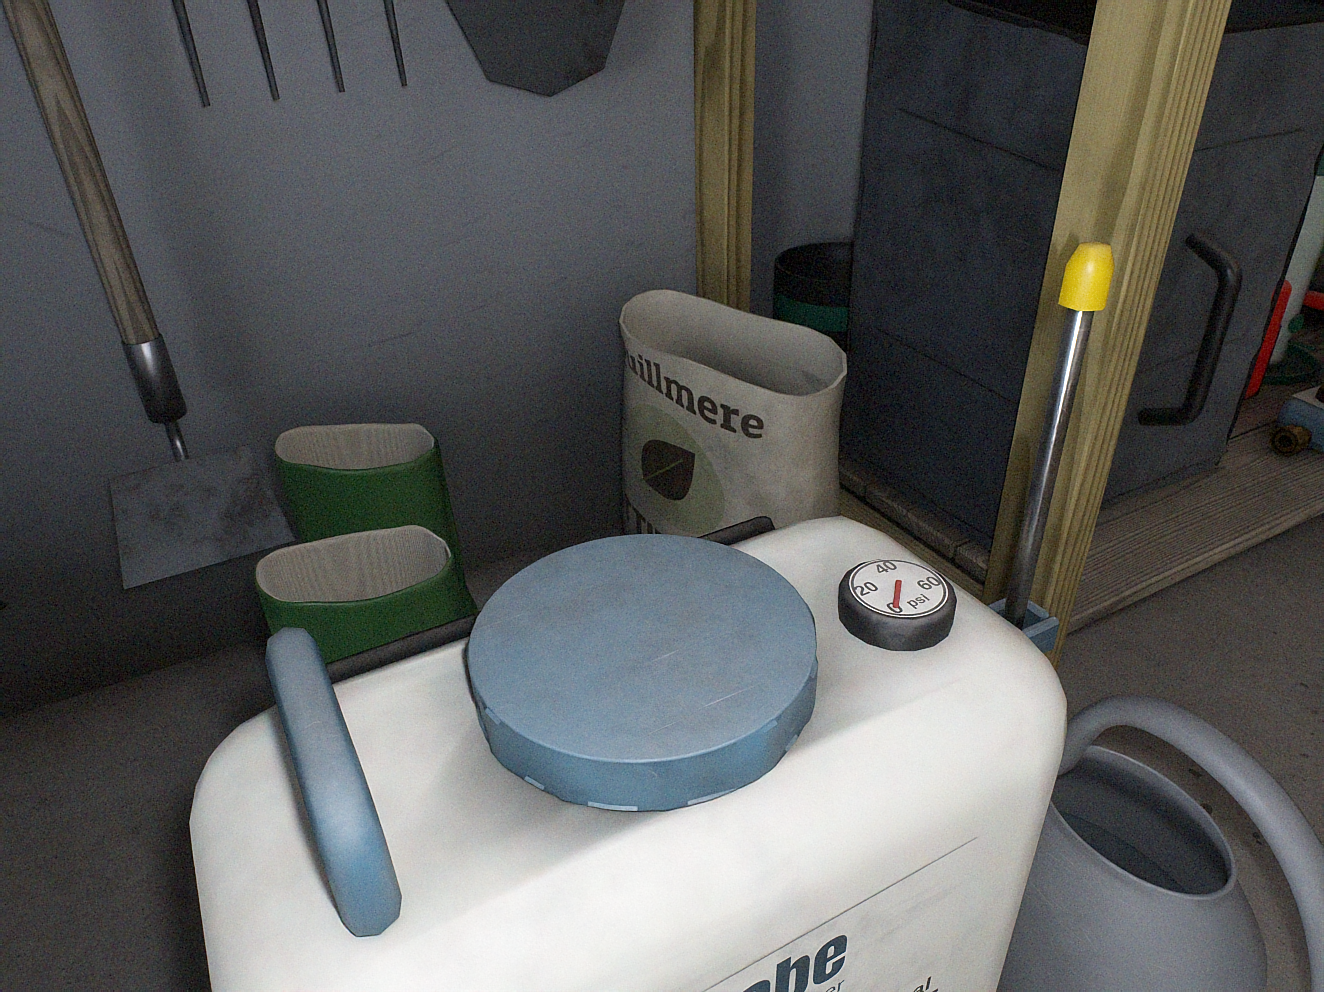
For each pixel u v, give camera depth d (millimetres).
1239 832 837
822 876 328
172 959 768
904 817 340
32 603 973
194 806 351
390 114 925
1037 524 420
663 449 934
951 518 957
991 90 766
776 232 1213
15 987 752
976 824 365
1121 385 696
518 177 1016
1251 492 1003
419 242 996
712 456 865
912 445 975
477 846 302
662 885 303
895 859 345
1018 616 448
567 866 299
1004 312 818
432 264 1014
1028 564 432
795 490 846
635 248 1124
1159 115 590
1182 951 564
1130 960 576
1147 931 571
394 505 747
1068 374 382
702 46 1014
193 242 892
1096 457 725
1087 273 355
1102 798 715
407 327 1032
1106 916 585
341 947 276
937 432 939
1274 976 724
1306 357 1272
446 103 945
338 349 1006
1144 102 596
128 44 800
